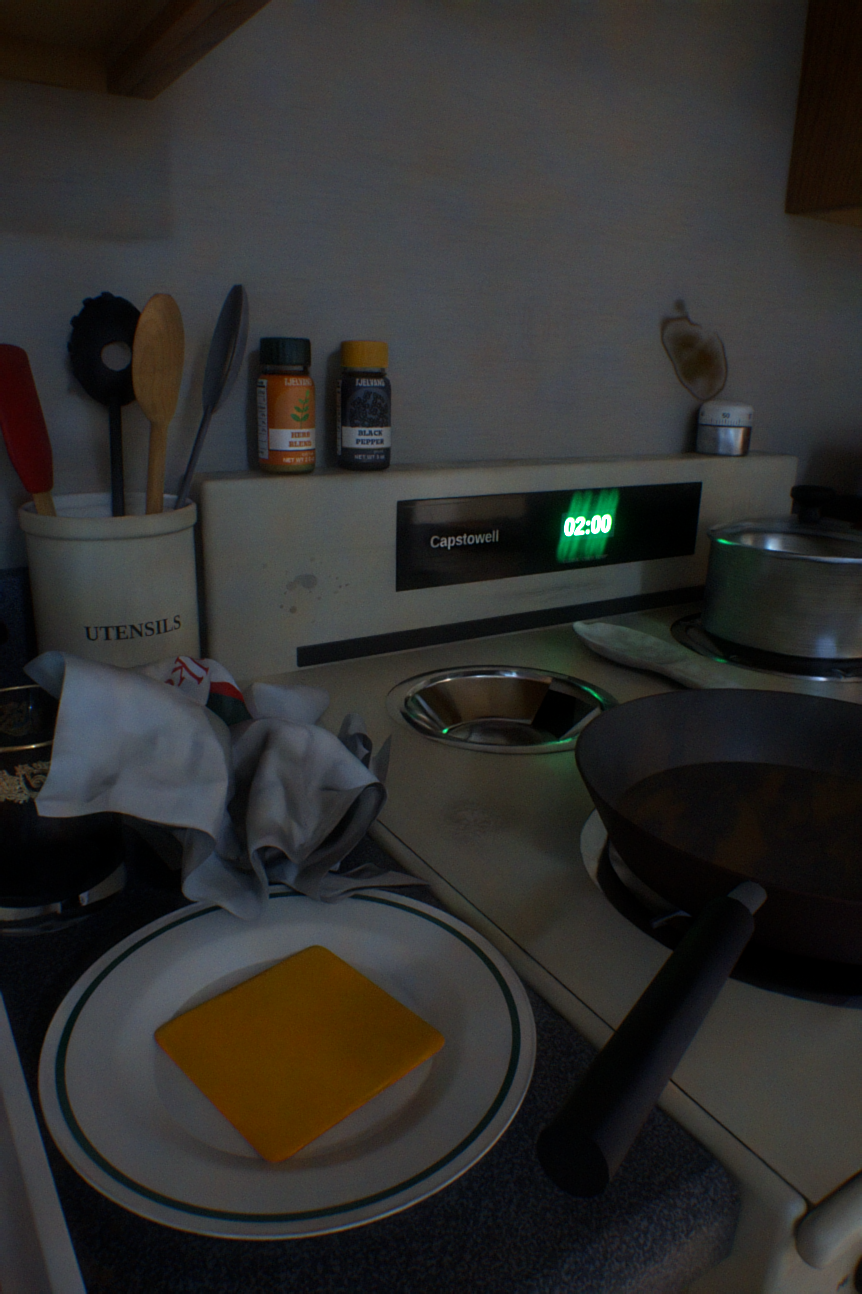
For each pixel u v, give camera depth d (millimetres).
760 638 839
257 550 737
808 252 1100
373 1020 359
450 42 780
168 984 372
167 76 606
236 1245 274
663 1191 295
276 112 718
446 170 812
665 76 912
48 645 627
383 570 808
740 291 1055
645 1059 245
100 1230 276
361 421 771
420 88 777
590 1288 266
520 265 883
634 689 766
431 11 763
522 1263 270
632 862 451
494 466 856
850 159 977
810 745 588
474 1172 302
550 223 888
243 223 730
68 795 380
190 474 664
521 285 890
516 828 532
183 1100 321
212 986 381
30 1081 334
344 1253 272
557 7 825
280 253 753
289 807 423
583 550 929
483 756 628
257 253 743
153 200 688
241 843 452
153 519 604
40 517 591
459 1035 347
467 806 556
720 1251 302
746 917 333
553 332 927
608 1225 282
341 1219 264
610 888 470
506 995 363
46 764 395
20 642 707
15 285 654
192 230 710
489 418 914
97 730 395
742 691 602
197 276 722
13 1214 270
